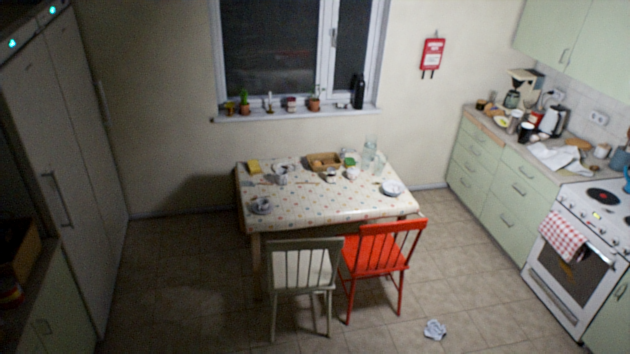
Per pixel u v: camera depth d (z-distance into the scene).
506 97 3.441
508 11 3.233
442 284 3.087
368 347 2.618
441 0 3.057
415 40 3.188
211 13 2.853
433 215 3.765
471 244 3.469
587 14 2.683
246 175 2.824
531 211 2.961
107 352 2.498
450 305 2.928
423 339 2.688
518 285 3.117
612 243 2.327
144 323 2.677
